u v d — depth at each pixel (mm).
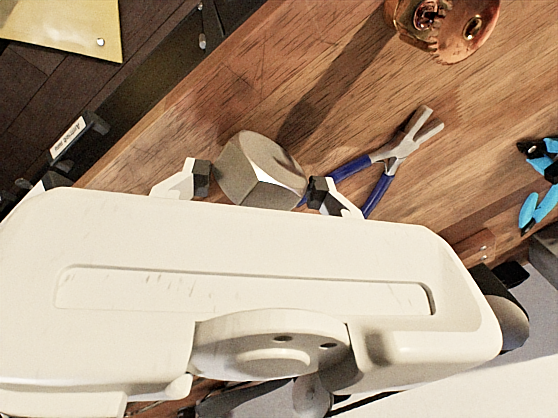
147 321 79
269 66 150
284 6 132
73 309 77
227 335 74
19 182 547
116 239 96
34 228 91
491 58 180
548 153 278
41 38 716
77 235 93
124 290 86
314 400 421
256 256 106
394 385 107
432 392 554
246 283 99
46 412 69
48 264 84
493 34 168
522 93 209
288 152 197
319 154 205
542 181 318
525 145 250
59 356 68
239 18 306
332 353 94
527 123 236
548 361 481
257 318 75
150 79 451
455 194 291
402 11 126
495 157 261
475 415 501
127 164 173
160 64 473
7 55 733
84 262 87
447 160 247
